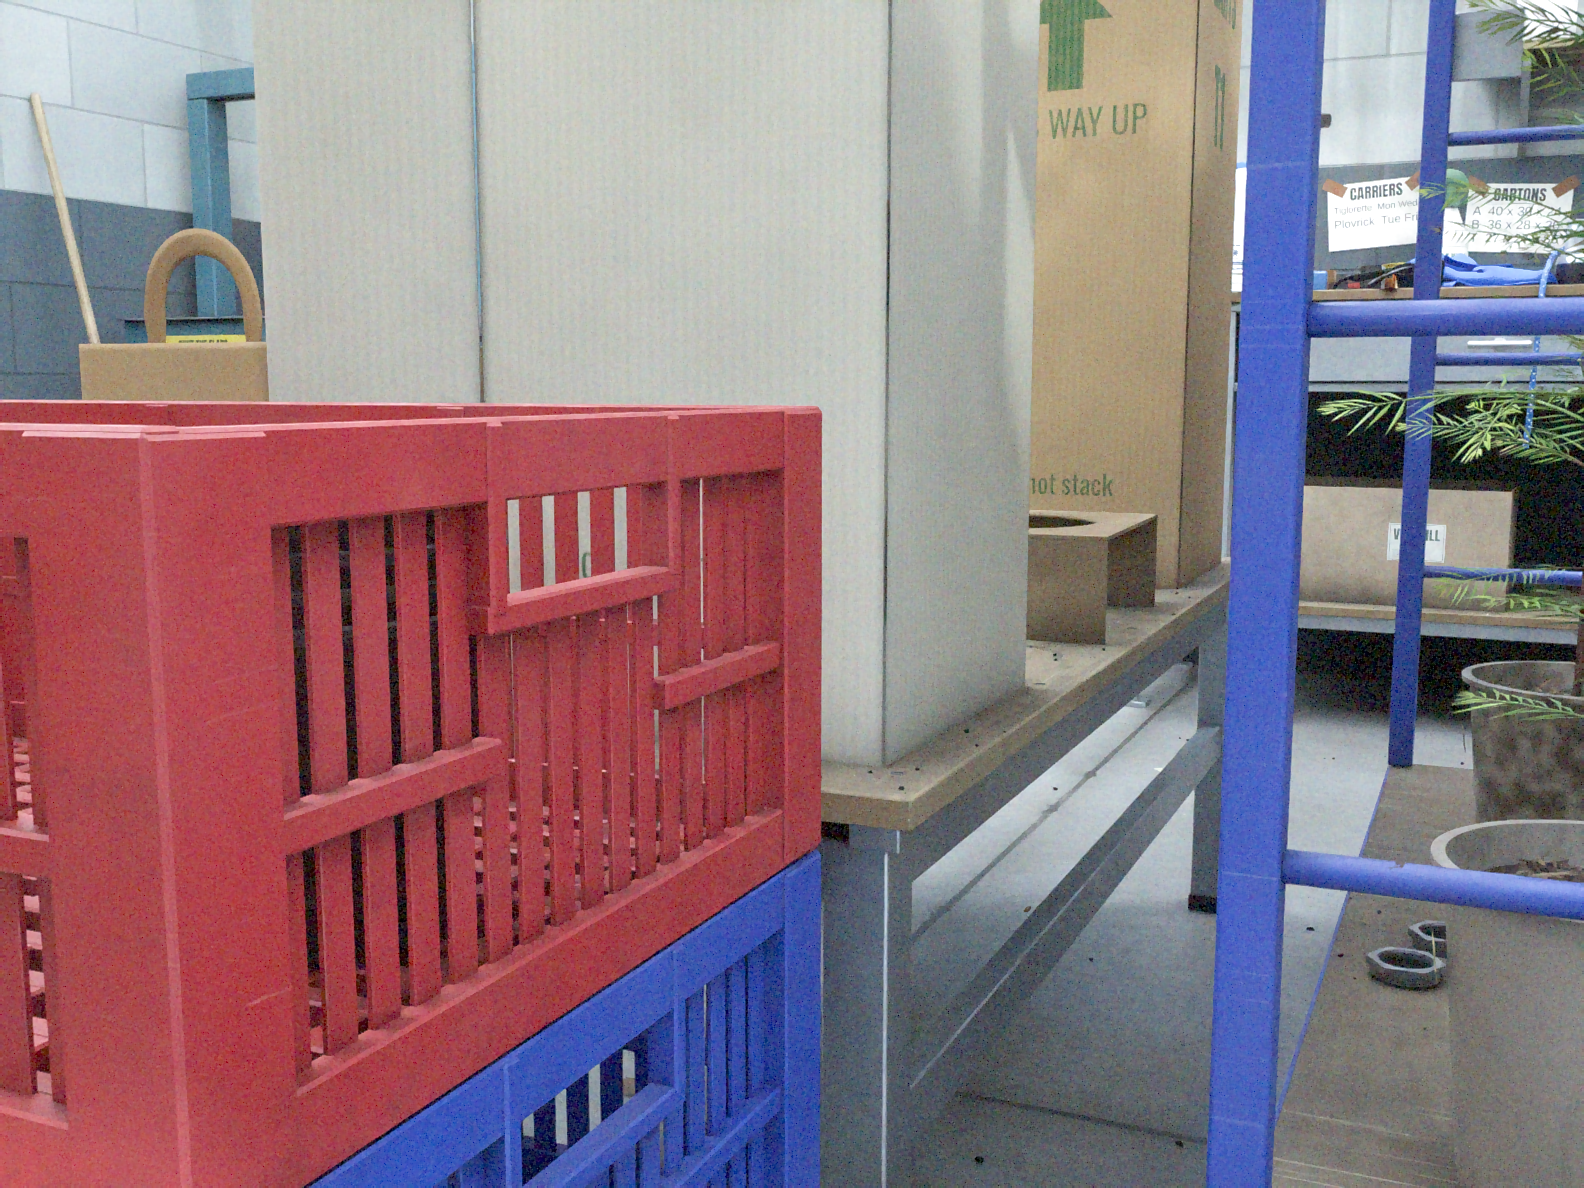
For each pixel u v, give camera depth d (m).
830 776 0.866
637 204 0.906
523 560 0.795
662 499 0.605
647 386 0.920
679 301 0.903
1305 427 0.710
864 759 0.890
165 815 0.382
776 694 0.714
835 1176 0.889
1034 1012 1.654
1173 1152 1.353
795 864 0.738
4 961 0.426
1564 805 1.339
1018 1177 1.310
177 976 0.388
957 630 0.983
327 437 0.428
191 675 0.386
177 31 4.341
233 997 0.405
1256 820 0.721
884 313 0.852
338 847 0.454
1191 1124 1.404
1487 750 1.390
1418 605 1.875
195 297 4.457
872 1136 0.876
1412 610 1.878
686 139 0.888
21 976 0.424
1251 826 0.723
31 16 3.918
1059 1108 1.435
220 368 1.053
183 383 1.068
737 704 0.688
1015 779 1.102
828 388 0.870
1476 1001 0.846
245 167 4.601
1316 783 2.602
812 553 0.729
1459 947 0.858
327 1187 0.446
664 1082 0.639
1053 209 1.657
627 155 0.905
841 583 0.883
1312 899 2.017
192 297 4.446
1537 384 2.721
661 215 0.901
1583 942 0.787
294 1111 0.429
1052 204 1.657
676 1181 0.652
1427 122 1.804
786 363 0.879
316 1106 0.440
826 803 0.839
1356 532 2.981
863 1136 0.878
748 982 0.720
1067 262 1.658
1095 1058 1.541
